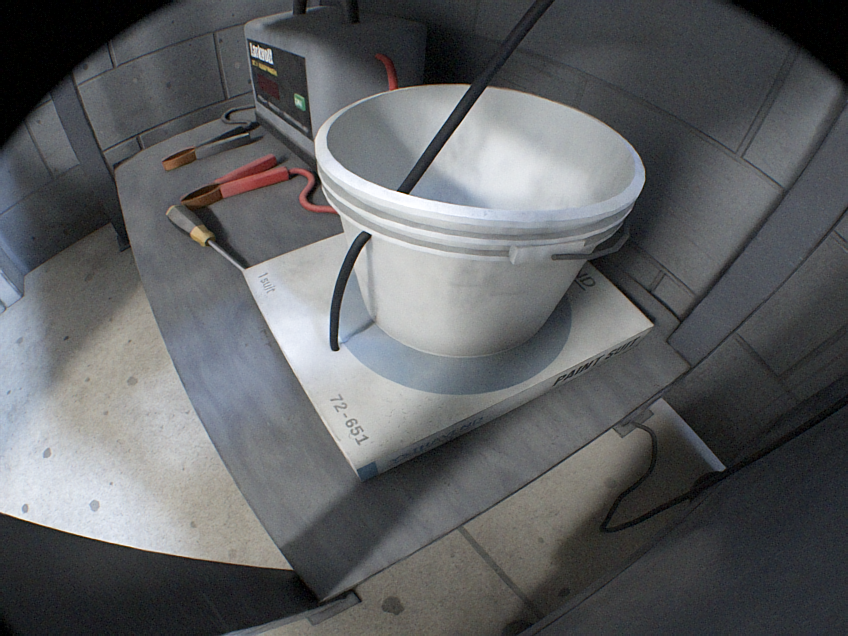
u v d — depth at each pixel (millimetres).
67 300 671
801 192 237
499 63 163
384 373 370
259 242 492
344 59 382
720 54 256
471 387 369
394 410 355
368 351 378
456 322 323
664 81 331
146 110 603
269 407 394
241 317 439
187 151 576
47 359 606
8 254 619
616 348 415
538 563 531
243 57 626
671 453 616
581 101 434
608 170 292
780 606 125
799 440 306
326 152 230
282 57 418
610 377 436
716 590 186
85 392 586
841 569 112
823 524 157
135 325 653
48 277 698
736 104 289
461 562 526
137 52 461
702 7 221
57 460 525
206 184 551
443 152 357
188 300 446
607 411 418
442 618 489
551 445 398
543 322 381
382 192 212
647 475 587
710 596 184
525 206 396
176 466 550
